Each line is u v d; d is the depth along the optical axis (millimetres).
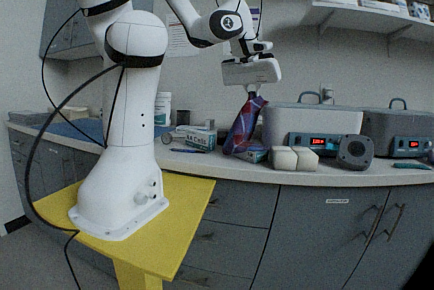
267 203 470
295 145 524
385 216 325
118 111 332
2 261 675
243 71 581
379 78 729
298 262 433
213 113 1086
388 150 412
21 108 1159
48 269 763
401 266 266
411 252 256
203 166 502
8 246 818
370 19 591
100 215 274
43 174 873
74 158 745
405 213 292
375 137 448
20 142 962
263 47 490
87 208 282
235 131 551
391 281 273
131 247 244
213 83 1101
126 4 351
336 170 399
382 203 333
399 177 294
